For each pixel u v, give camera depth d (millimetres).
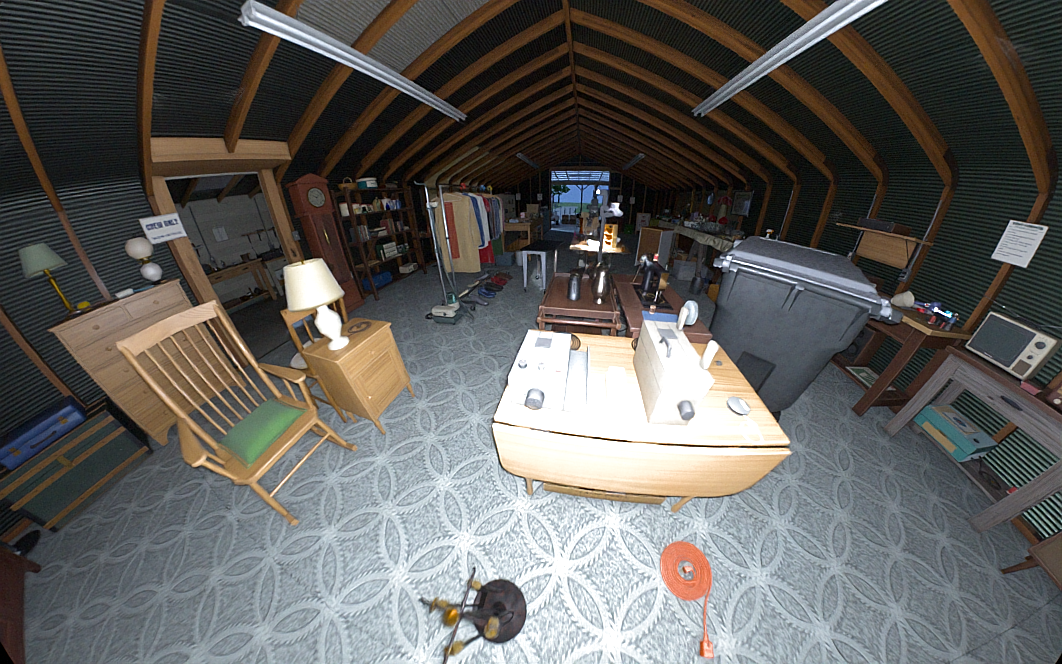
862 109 879
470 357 2031
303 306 824
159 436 815
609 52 2048
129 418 764
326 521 792
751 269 882
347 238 3048
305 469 1000
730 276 1042
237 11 502
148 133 560
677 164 4710
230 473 550
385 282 3529
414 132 2798
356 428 1304
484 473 1113
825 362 786
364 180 2793
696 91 2006
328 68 1207
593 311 1179
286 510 756
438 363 1951
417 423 1385
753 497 852
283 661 311
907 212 991
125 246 688
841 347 696
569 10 1518
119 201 656
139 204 793
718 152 3095
